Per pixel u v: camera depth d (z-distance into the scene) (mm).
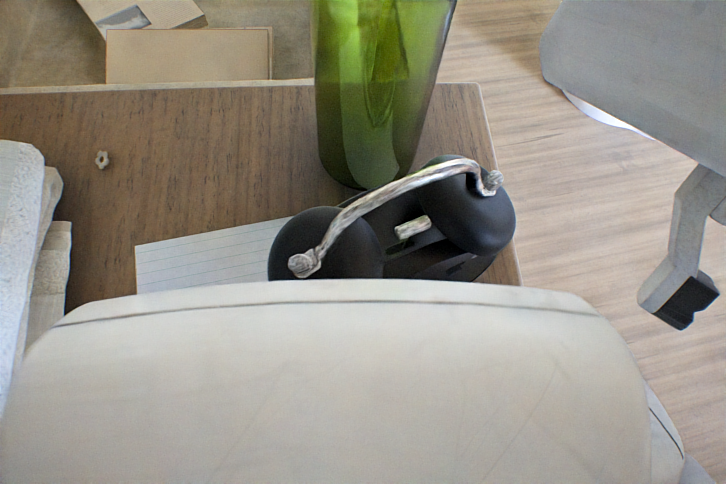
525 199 498
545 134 535
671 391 422
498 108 547
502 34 597
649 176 518
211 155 358
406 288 52
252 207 342
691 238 135
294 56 705
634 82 126
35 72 671
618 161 524
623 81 127
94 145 357
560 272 466
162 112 373
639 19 122
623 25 124
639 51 124
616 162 524
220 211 339
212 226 334
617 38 126
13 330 242
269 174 354
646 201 505
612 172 518
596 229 487
